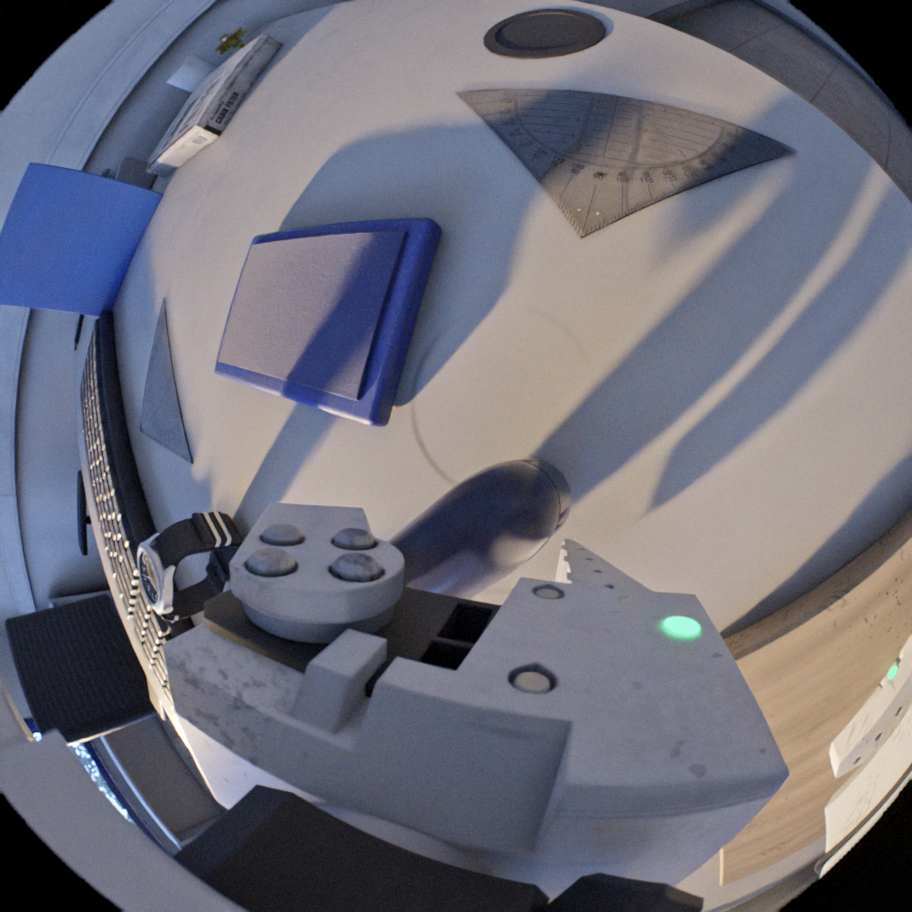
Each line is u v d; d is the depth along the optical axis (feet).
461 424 0.450
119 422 0.912
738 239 0.304
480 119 0.435
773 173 0.265
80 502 2.396
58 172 0.524
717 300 0.323
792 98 0.204
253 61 0.728
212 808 3.102
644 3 1.589
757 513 0.308
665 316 0.350
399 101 0.501
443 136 0.462
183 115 0.846
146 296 0.924
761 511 0.306
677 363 0.347
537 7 0.373
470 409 0.445
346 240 0.471
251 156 0.697
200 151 0.885
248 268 0.571
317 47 0.652
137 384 0.904
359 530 0.183
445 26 0.463
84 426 1.114
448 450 0.457
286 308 0.518
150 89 0.951
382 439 0.497
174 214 0.894
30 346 1.512
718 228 0.314
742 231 0.300
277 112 0.676
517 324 0.421
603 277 0.377
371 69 0.540
